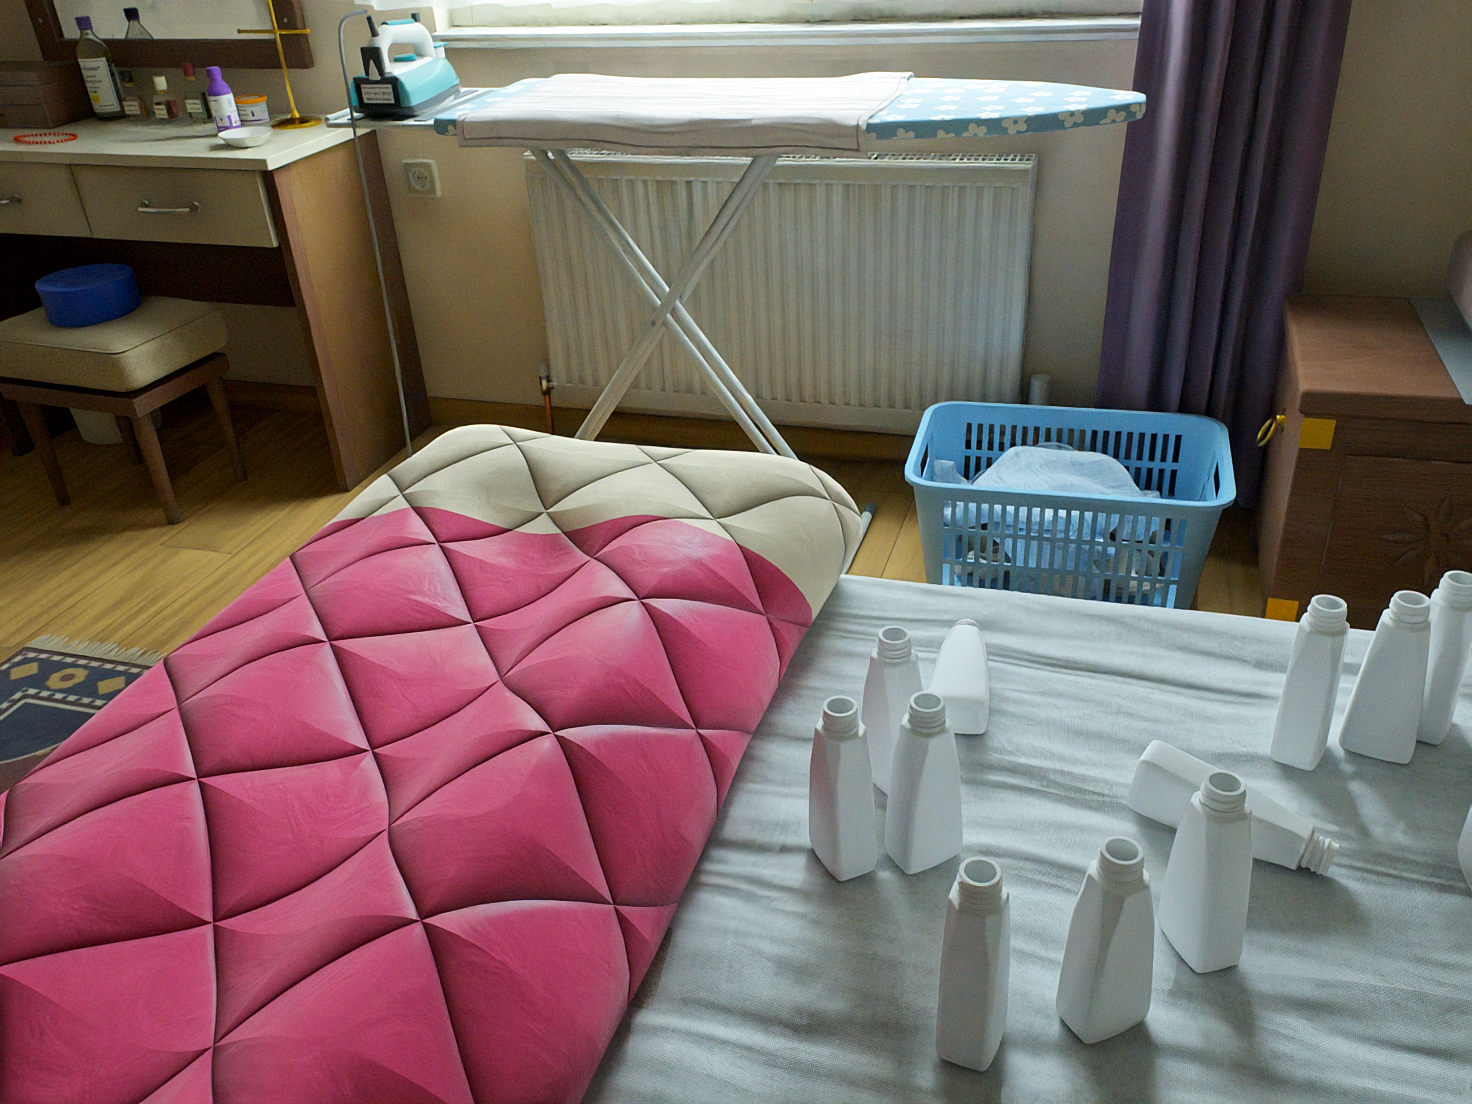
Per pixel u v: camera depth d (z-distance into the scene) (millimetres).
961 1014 787
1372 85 2234
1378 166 2292
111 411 2663
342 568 1201
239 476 2966
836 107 2013
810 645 1234
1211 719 1102
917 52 2433
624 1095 806
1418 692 1001
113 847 872
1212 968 860
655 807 935
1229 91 2200
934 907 929
